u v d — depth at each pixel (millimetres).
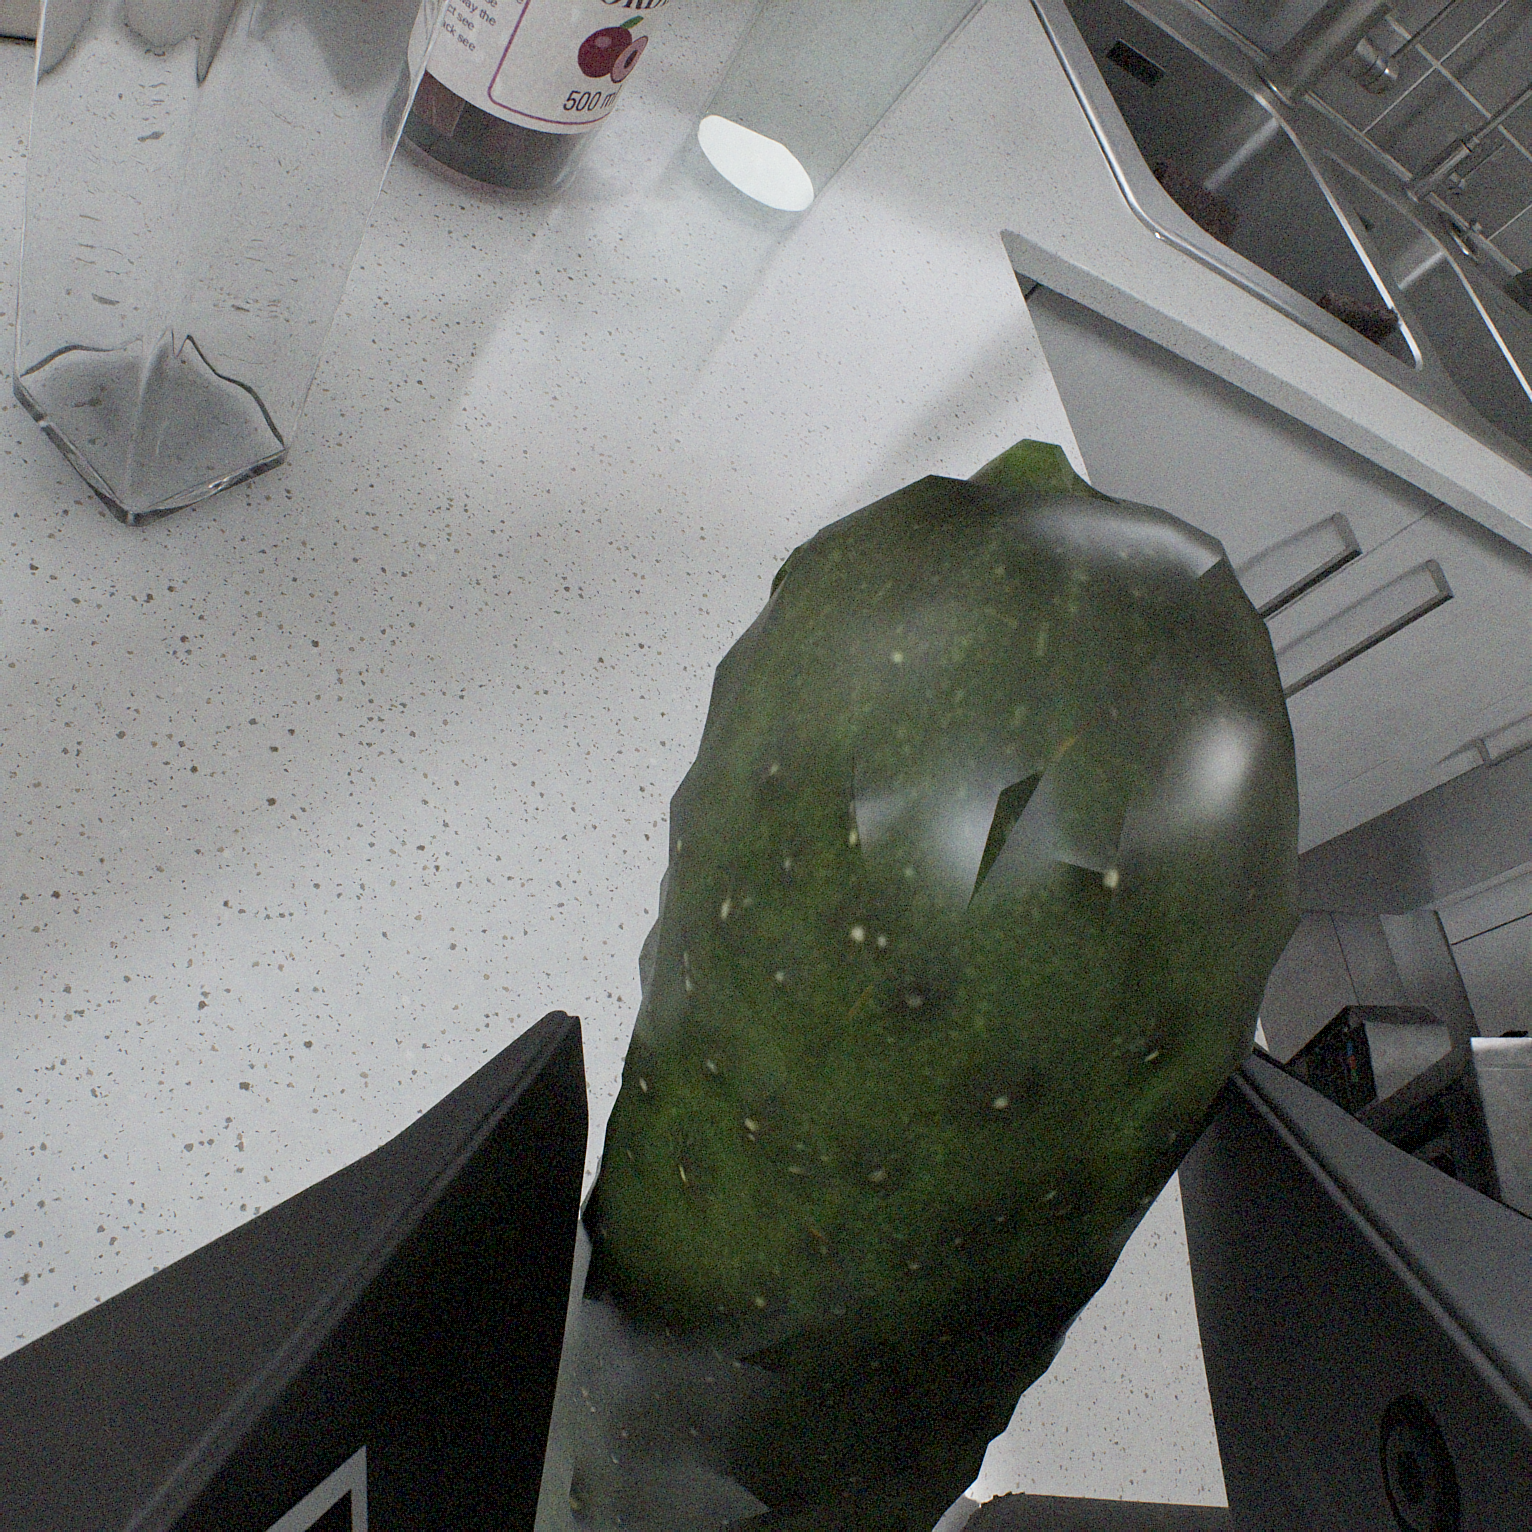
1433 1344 55
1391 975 2174
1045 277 580
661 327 367
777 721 73
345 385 288
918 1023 68
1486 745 1344
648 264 378
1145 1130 76
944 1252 76
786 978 71
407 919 239
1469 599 1002
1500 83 1162
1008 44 681
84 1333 56
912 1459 93
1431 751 1332
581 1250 101
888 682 68
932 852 67
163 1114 197
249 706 239
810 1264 78
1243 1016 76
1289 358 698
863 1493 94
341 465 277
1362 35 989
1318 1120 77
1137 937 68
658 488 334
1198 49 956
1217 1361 88
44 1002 193
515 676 280
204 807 224
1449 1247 61
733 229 415
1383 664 1098
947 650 67
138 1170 191
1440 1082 1066
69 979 197
